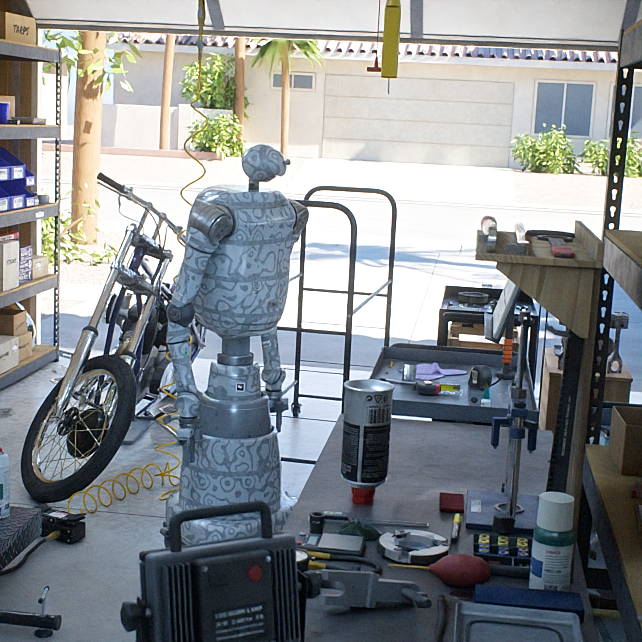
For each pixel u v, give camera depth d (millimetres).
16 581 3958
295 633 1411
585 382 1915
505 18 6705
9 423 5908
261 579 1371
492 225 2055
